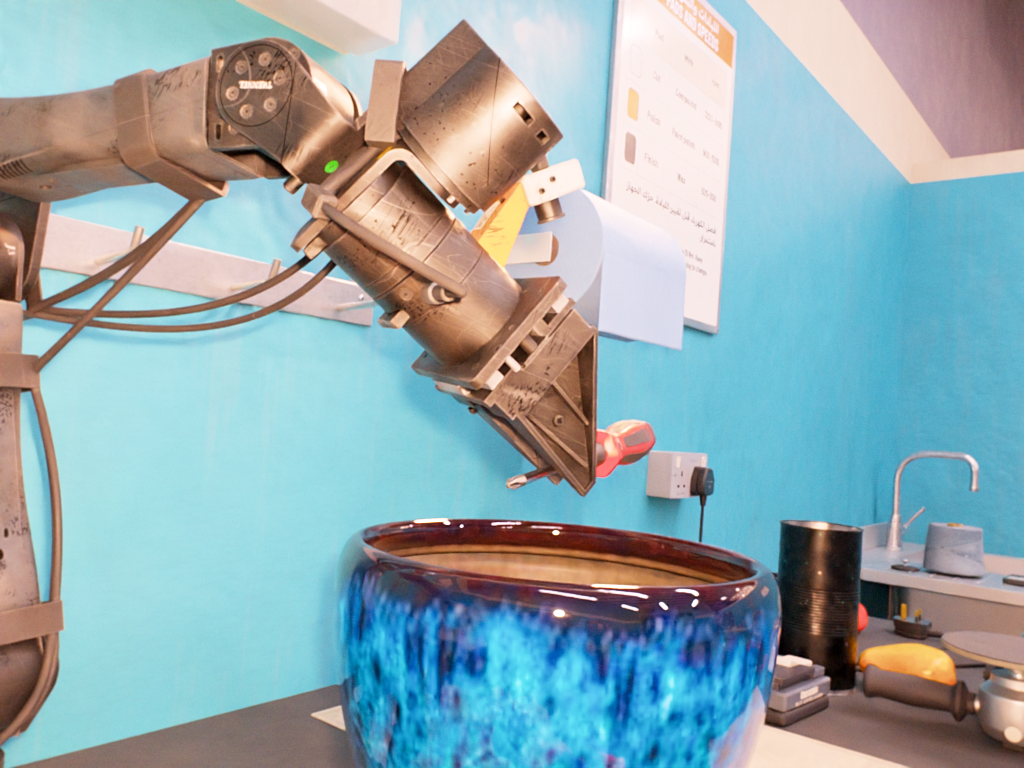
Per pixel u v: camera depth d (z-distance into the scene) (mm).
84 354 713
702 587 401
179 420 783
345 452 942
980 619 2216
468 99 393
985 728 877
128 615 749
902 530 2557
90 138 460
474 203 413
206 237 800
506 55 1148
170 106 445
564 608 376
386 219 405
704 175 1609
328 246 418
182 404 785
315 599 914
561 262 1027
